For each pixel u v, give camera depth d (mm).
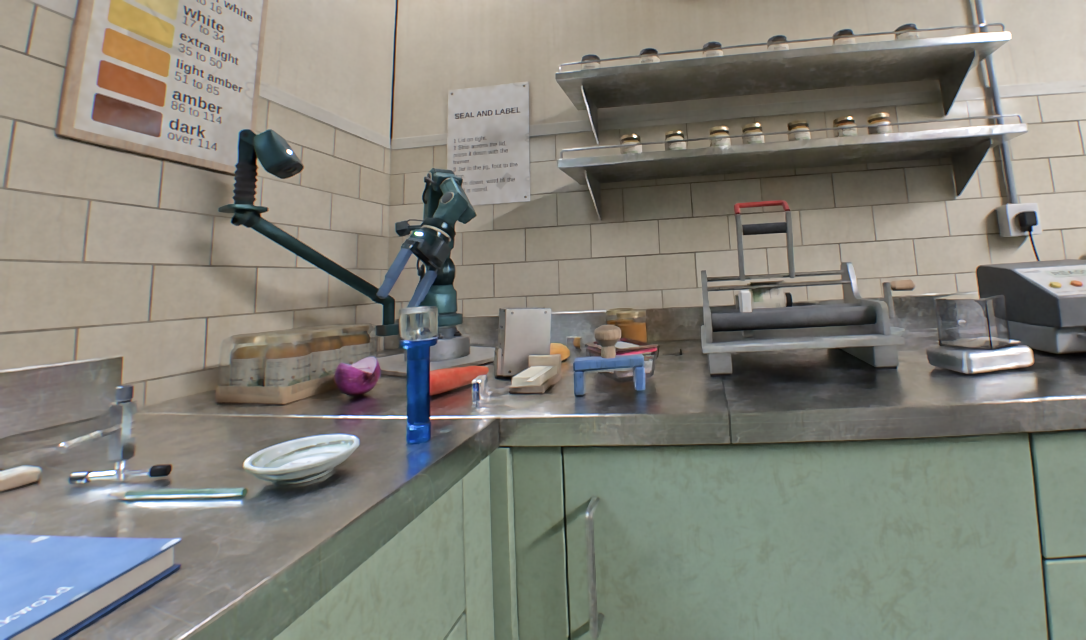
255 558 286
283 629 270
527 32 1424
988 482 540
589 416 591
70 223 635
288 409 672
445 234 901
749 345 762
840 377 714
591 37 1397
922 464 552
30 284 584
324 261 881
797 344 753
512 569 579
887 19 1301
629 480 589
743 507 569
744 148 1068
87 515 339
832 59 1105
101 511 346
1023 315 815
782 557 556
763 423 566
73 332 629
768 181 1274
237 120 905
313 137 1117
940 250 1198
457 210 943
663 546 573
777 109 1294
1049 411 530
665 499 580
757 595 553
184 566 275
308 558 294
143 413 659
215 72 862
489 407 649
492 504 588
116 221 695
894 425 548
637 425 582
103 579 232
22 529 312
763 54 1093
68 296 626
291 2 1072
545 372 755
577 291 1293
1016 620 516
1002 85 1233
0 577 227
